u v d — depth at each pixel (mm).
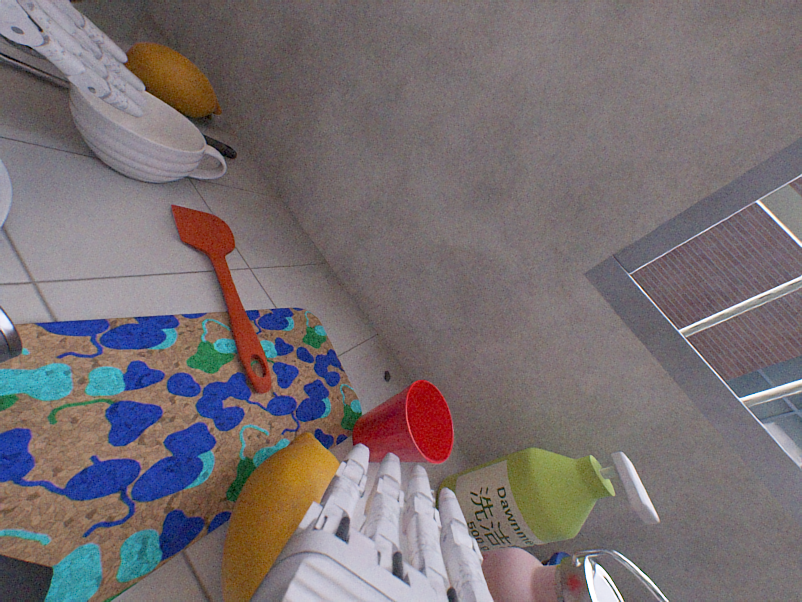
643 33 230
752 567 271
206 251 272
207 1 432
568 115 262
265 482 157
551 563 280
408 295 379
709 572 288
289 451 178
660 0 223
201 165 356
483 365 351
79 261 201
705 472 272
